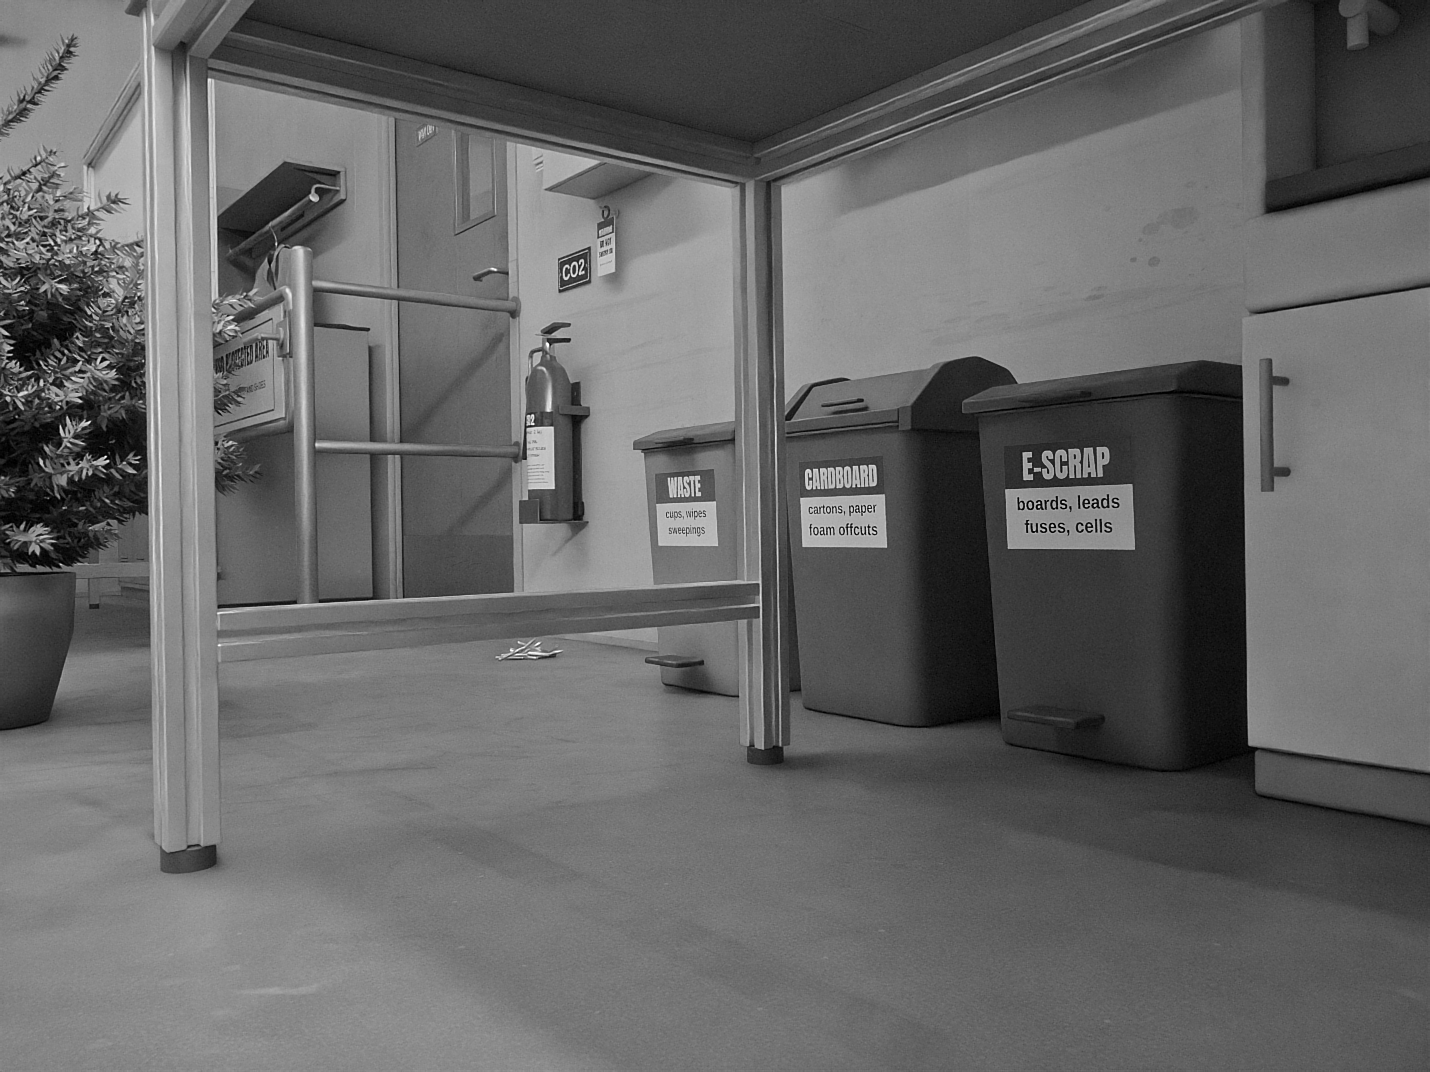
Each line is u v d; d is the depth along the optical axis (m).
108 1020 0.694
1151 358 1.670
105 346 1.721
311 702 1.965
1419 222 1.057
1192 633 1.321
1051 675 1.430
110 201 1.804
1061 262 1.789
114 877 0.982
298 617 1.050
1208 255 1.599
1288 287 1.153
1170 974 0.738
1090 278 1.749
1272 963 0.753
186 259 1.003
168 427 0.984
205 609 1.002
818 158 1.305
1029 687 1.457
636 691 2.033
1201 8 0.937
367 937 0.828
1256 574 1.181
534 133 1.207
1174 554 1.303
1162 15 0.964
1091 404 1.363
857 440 1.674
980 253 1.914
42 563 1.823
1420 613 1.060
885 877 0.948
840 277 2.179
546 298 3.068
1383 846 1.014
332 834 1.110
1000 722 1.664
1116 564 1.349
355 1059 0.638
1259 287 1.176
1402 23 1.173
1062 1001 0.699
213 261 3.032
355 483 3.932
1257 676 1.182
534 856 1.025
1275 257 1.162
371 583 3.964
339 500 3.898
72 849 1.072
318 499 3.855
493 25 1.050
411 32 1.062
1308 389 1.137
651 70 1.159
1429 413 1.051
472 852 1.041
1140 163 1.679
